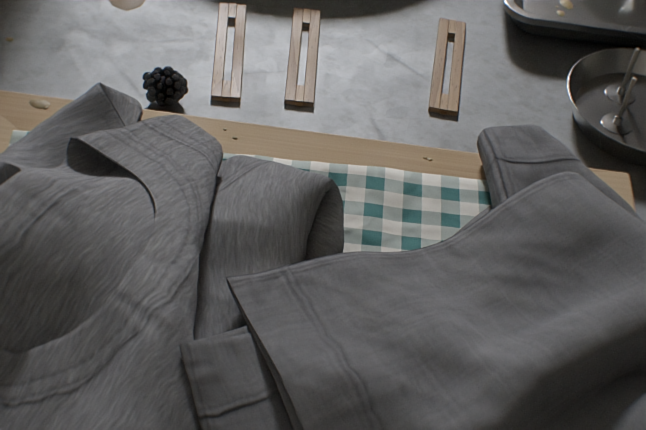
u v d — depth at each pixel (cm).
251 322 38.9
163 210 39.6
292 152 48.5
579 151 52.5
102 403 34.9
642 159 51.6
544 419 38.0
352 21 57.9
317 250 42.9
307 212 42.6
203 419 35.3
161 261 37.7
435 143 51.8
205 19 56.6
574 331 39.1
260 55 55.0
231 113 51.7
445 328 39.6
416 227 45.8
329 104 52.9
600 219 43.2
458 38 57.3
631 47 58.6
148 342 35.5
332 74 54.6
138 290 36.9
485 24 59.0
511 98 54.8
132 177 41.5
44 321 37.6
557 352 38.3
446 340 39.2
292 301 40.2
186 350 35.6
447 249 44.1
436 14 59.2
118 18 55.9
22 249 37.8
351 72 54.9
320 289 40.9
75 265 37.9
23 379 36.5
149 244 38.3
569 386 38.3
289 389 37.1
